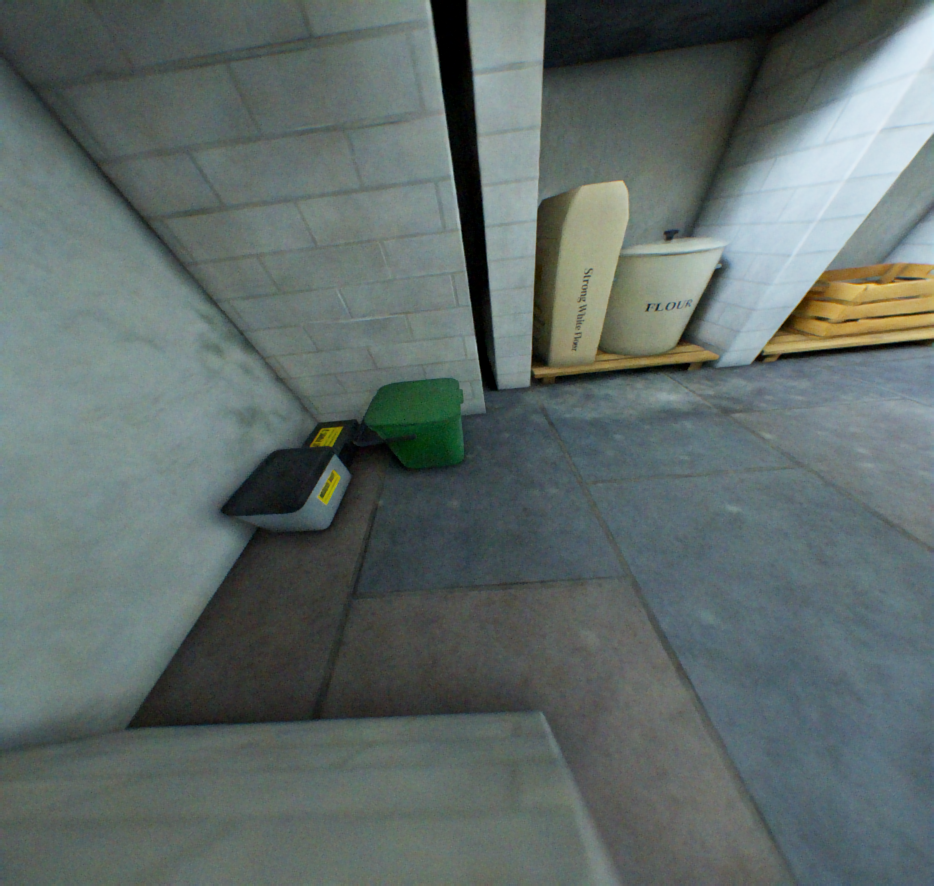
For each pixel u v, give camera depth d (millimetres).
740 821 252
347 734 256
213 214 456
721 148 789
